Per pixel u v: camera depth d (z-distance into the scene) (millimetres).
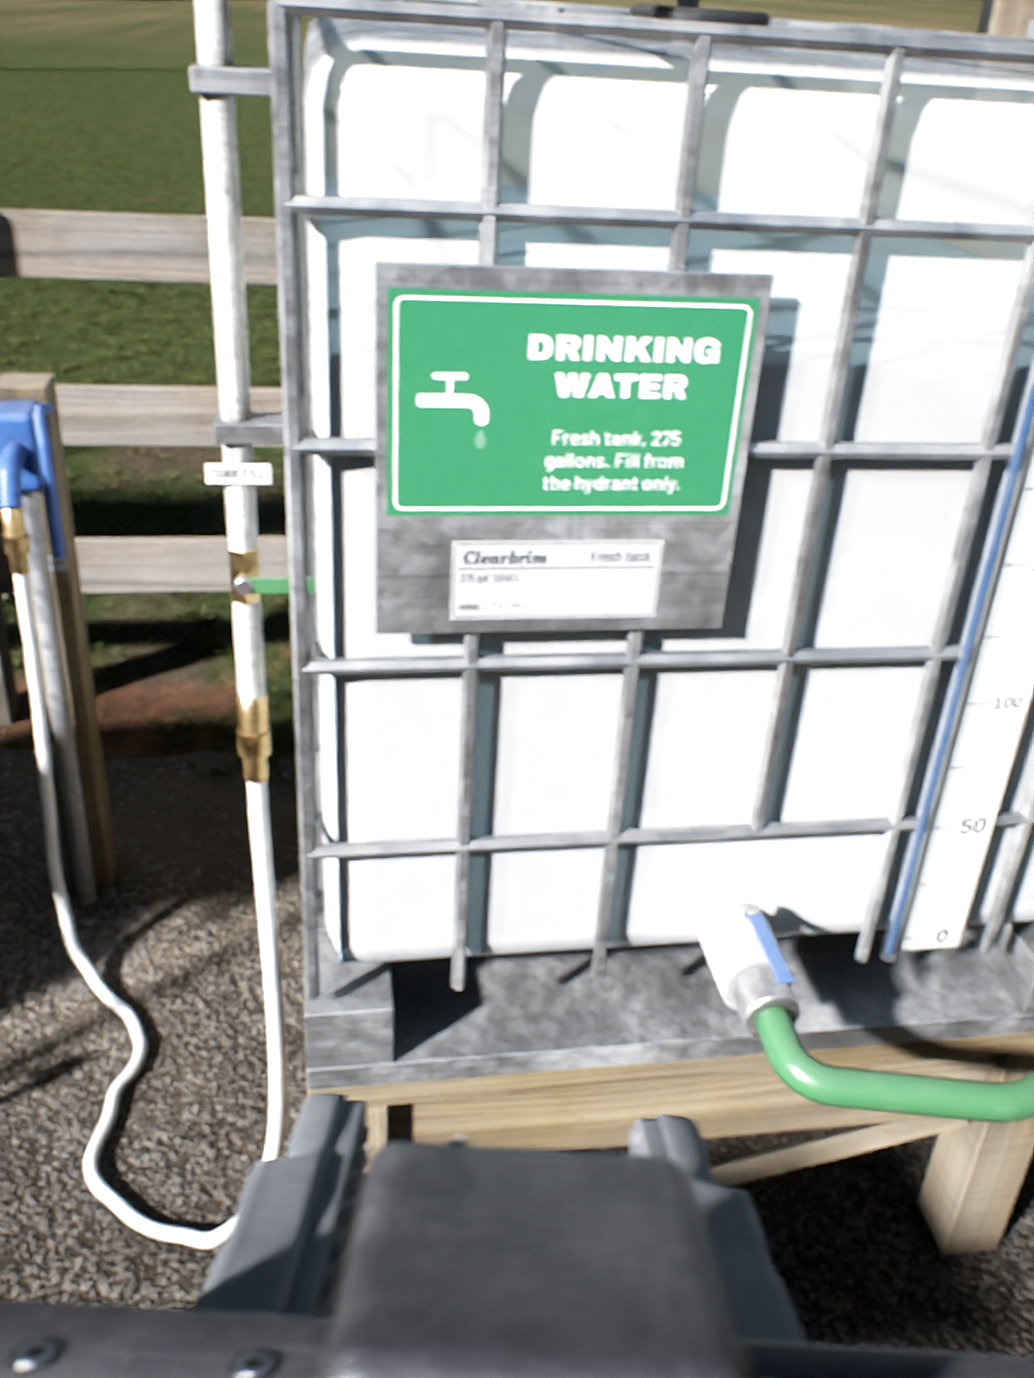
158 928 2331
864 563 1263
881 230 1061
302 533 1113
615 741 1322
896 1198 1904
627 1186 115
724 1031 1523
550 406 1084
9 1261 1720
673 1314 96
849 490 1220
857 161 2189
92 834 2350
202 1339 122
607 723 1309
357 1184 194
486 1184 113
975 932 1692
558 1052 1480
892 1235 1846
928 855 1417
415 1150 119
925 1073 1653
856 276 1077
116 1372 116
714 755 1333
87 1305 126
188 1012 2149
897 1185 1925
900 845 1460
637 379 1084
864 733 1351
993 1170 1740
